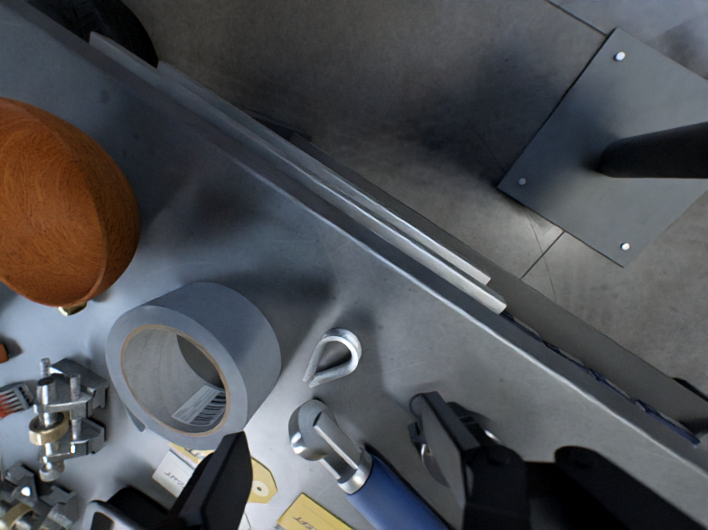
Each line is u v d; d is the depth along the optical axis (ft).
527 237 3.155
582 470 0.228
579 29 2.581
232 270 0.698
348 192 1.334
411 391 0.675
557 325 2.802
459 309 0.595
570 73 2.681
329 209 0.679
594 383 0.660
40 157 0.652
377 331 0.652
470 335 0.603
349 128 3.270
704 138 1.721
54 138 0.621
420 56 2.919
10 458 1.242
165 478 1.004
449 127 3.035
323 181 1.084
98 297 0.834
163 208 0.694
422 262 1.046
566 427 0.610
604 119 2.681
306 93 3.273
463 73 2.874
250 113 2.300
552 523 0.229
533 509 0.231
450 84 2.926
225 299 0.667
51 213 0.707
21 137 0.612
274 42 3.201
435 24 2.816
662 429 0.647
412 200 3.329
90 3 2.920
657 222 2.806
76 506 1.215
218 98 1.363
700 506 0.590
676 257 2.888
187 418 0.714
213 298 0.653
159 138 0.644
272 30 3.172
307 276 0.654
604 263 3.051
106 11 3.010
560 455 0.246
